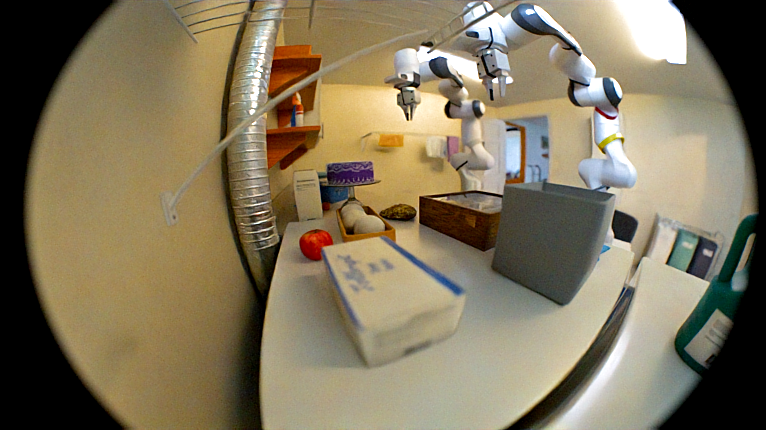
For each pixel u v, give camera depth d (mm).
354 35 1027
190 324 144
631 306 126
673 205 757
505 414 70
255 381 211
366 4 663
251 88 314
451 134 2820
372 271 200
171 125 156
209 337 169
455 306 156
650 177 1023
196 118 221
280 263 342
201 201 259
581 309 165
